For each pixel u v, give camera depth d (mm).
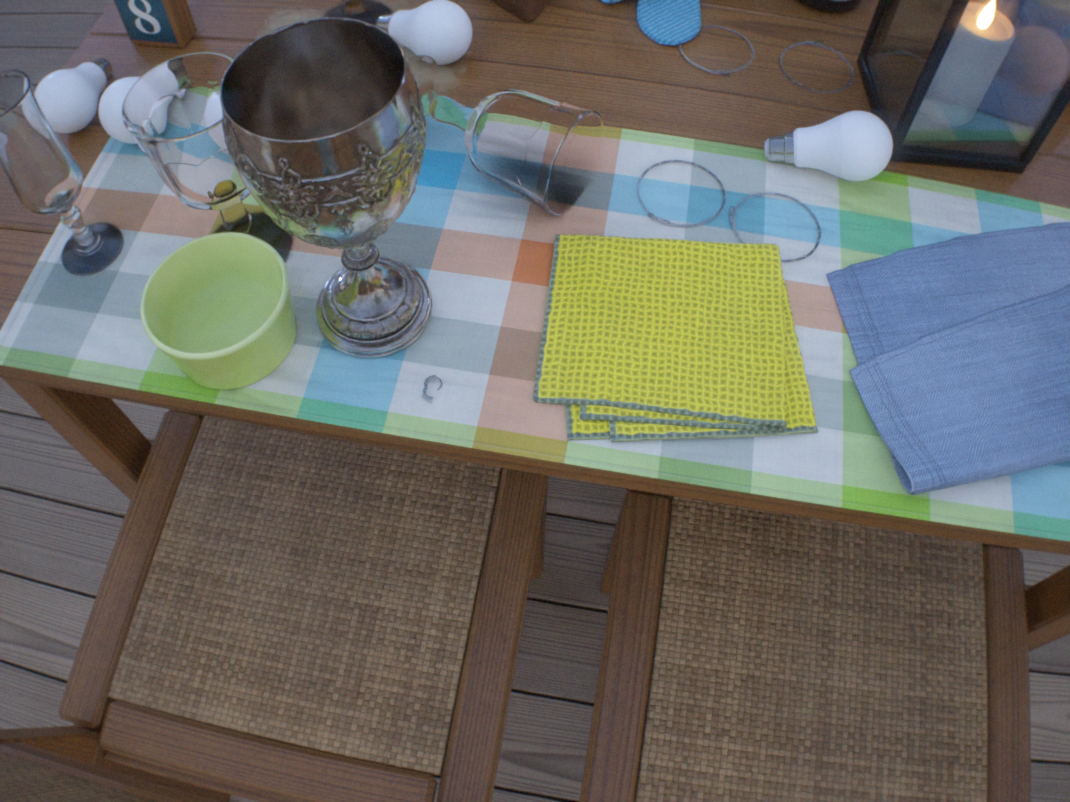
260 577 837
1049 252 665
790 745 760
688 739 764
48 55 1920
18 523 1325
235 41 790
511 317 628
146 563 840
